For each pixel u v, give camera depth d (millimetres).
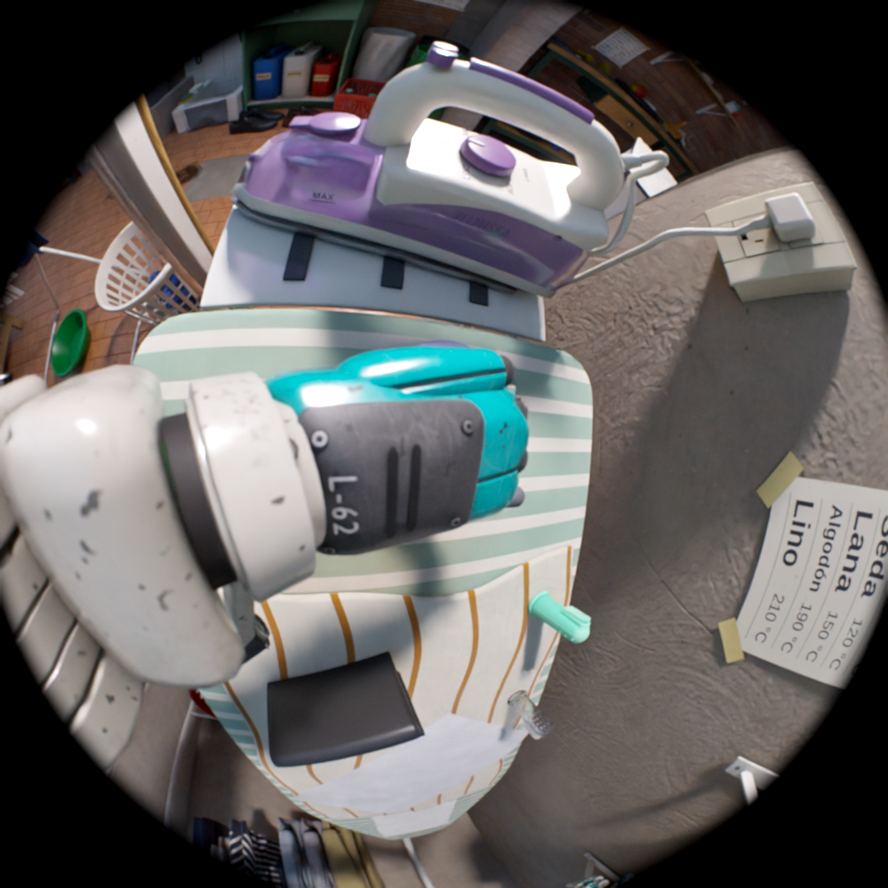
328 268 161
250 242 136
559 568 223
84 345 430
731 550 143
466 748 217
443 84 52
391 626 171
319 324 143
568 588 231
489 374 66
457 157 108
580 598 303
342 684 140
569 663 299
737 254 93
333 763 158
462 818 463
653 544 221
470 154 103
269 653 140
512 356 191
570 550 226
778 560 97
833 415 59
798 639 55
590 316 293
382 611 167
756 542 121
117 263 311
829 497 61
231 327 123
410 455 53
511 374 72
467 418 61
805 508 82
